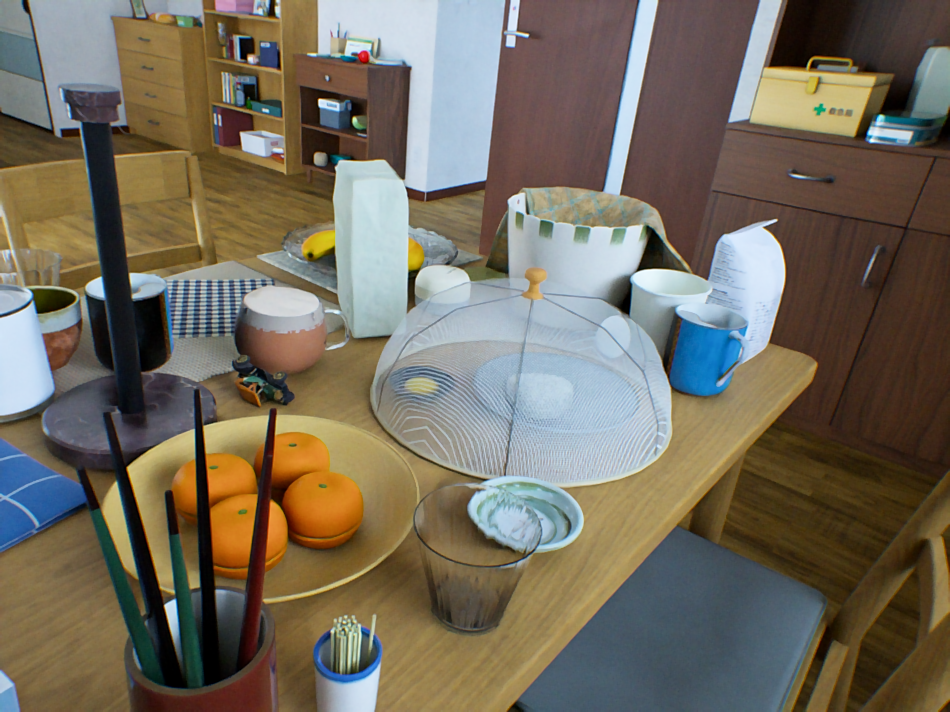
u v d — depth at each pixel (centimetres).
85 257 313.0
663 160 280.2
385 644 49.7
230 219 381.5
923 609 77.0
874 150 186.2
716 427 80.1
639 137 283.5
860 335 200.8
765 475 200.2
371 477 64.6
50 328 75.7
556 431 73.2
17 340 68.0
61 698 44.6
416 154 442.8
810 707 84.7
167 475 62.2
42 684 45.4
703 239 219.8
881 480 202.6
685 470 71.9
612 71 282.6
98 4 518.8
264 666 33.8
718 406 84.6
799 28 218.5
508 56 309.1
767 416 83.8
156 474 61.5
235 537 51.5
